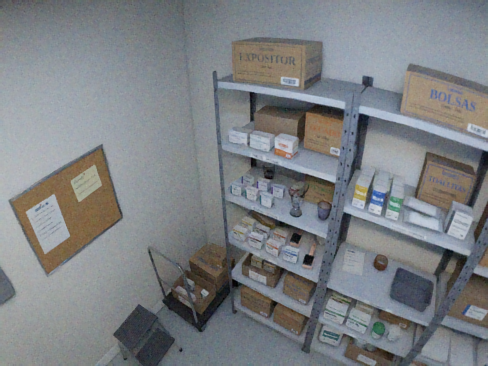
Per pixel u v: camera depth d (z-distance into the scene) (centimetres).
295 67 125.1
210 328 238.3
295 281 196.7
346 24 133.5
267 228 199.5
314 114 145.8
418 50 117.3
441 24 103.9
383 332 163.5
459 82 90.0
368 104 111.9
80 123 145.6
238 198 180.5
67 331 162.1
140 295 226.7
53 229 142.5
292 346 221.0
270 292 208.8
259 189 187.7
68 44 123.6
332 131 143.6
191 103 225.6
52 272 145.5
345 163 126.0
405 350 156.0
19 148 114.7
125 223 196.3
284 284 202.6
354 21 130.2
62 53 122.2
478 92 80.2
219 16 174.6
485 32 91.0
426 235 115.2
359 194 131.8
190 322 227.3
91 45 136.4
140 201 205.0
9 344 119.2
